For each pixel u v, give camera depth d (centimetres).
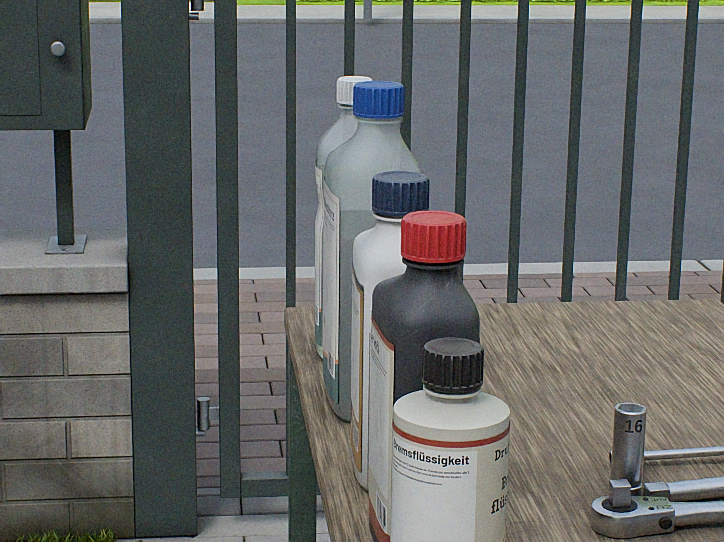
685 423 130.4
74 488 301.6
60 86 280.5
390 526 94.0
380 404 101.7
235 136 288.6
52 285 288.6
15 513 301.6
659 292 477.7
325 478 118.3
